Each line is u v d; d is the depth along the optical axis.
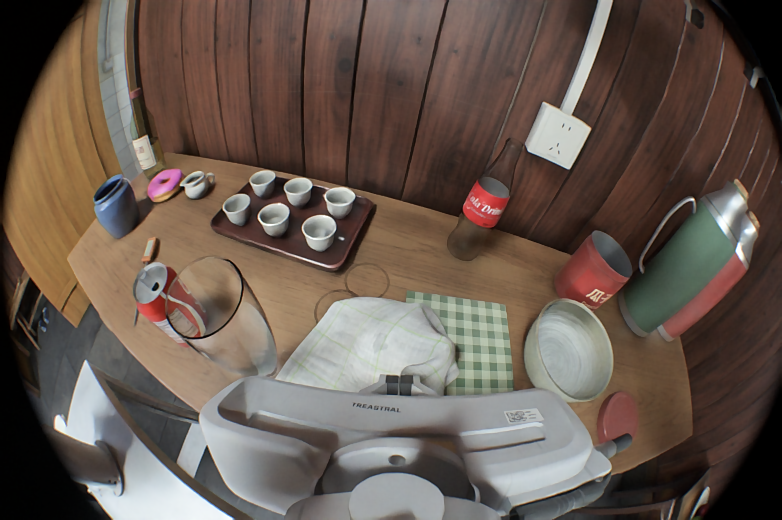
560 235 0.502
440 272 0.395
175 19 0.235
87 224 0.658
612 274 0.303
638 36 0.166
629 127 0.291
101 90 0.485
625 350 0.338
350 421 0.103
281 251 0.341
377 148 0.461
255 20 0.282
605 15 0.168
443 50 0.308
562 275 0.401
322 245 0.351
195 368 0.220
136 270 0.271
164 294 0.175
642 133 0.285
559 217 0.471
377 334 0.246
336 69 0.357
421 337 0.230
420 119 0.404
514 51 0.280
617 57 0.217
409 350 0.225
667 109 0.225
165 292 0.177
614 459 0.196
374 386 0.156
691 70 0.136
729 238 0.151
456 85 0.346
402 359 0.224
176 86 0.382
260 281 0.325
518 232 0.527
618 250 0.358
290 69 0.362
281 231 0.360
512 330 0.344
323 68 0.358
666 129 0.252
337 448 0.084
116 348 0.687
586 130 0.304
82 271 0.211
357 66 0.351
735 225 0.137
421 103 0.382
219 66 0.353
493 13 0.244
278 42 0.321
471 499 0.070
